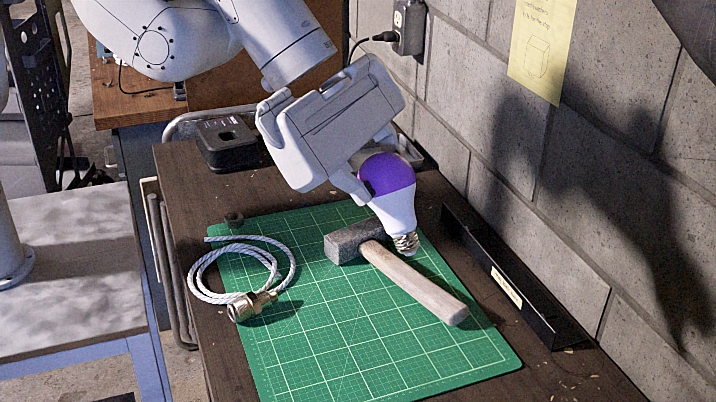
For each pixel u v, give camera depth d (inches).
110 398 56.60
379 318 38.81
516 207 43.65
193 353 78.05
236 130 53.54
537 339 37.86
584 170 36.24
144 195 62.75
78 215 45.38
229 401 33.59
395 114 27.96
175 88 66.90
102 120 63.83
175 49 23.43
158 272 69.62
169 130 56.15
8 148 89.70
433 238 45.82
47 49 85.29
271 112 23.39
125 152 66.87
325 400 33.65
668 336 32.55
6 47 77.14
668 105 29.90
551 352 37.02
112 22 23.53
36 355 35.11
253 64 65.96
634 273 33.86
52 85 90.01
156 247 66.72
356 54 67.37
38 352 35.05
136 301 38.27
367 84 27.44
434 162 54.45
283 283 40.75
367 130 26.07
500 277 40.92
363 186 25.20
